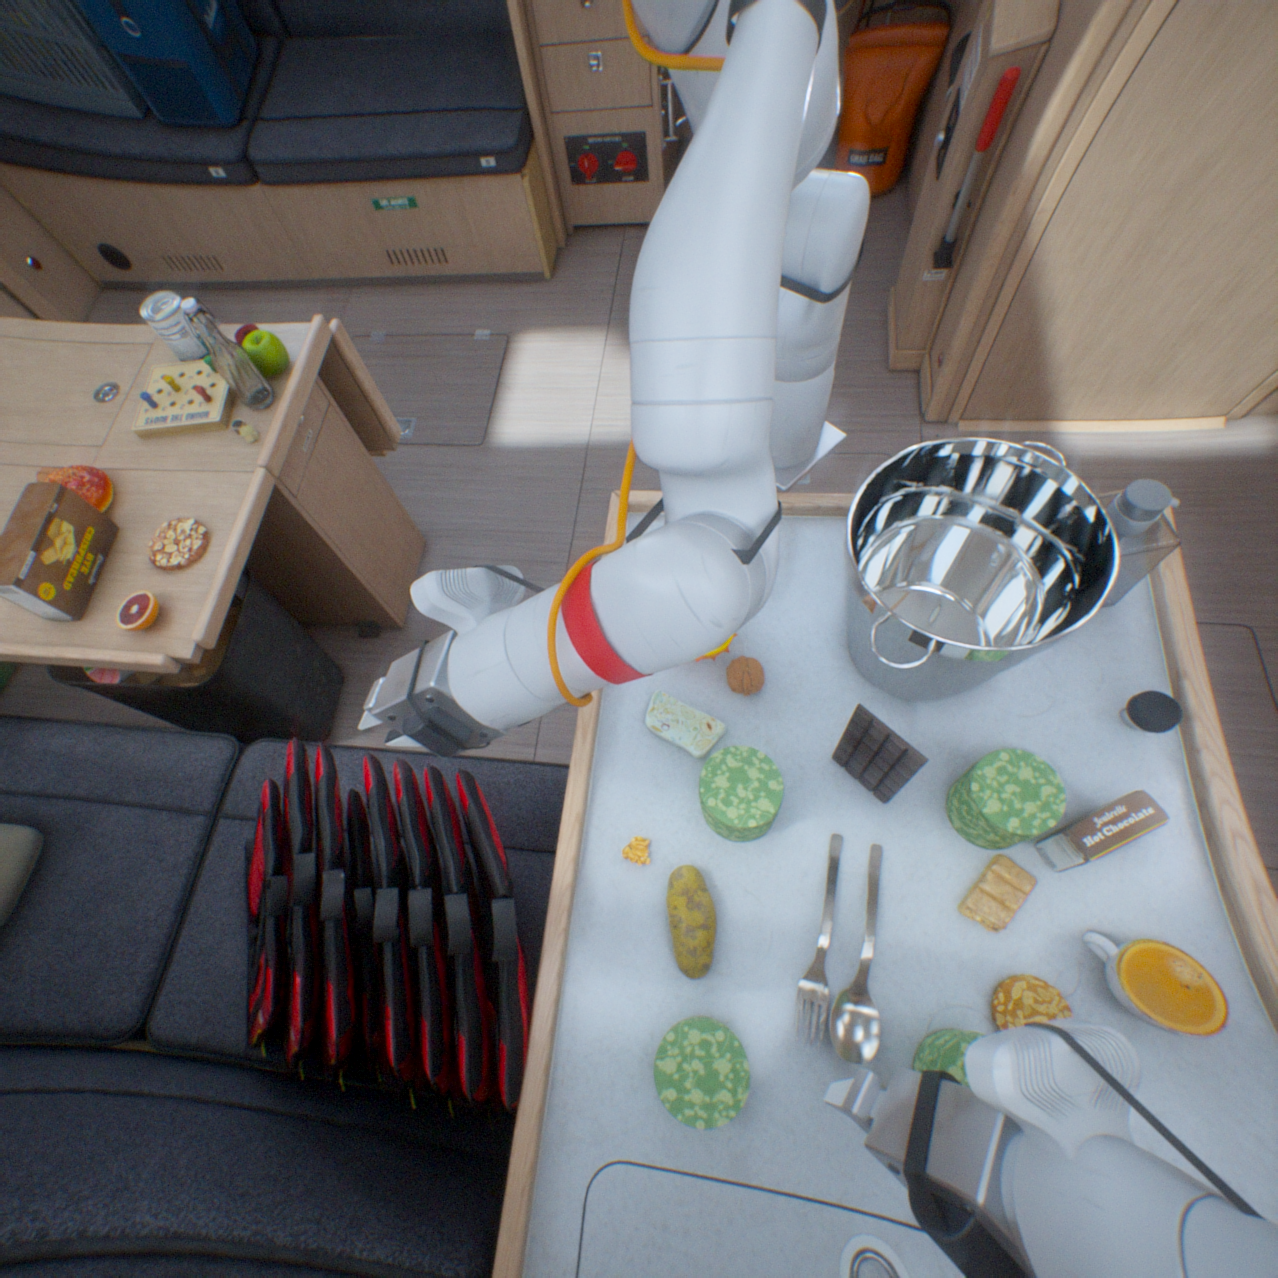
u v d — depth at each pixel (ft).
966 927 2.262
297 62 7.596
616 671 1.307
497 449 7.152
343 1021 2.439
